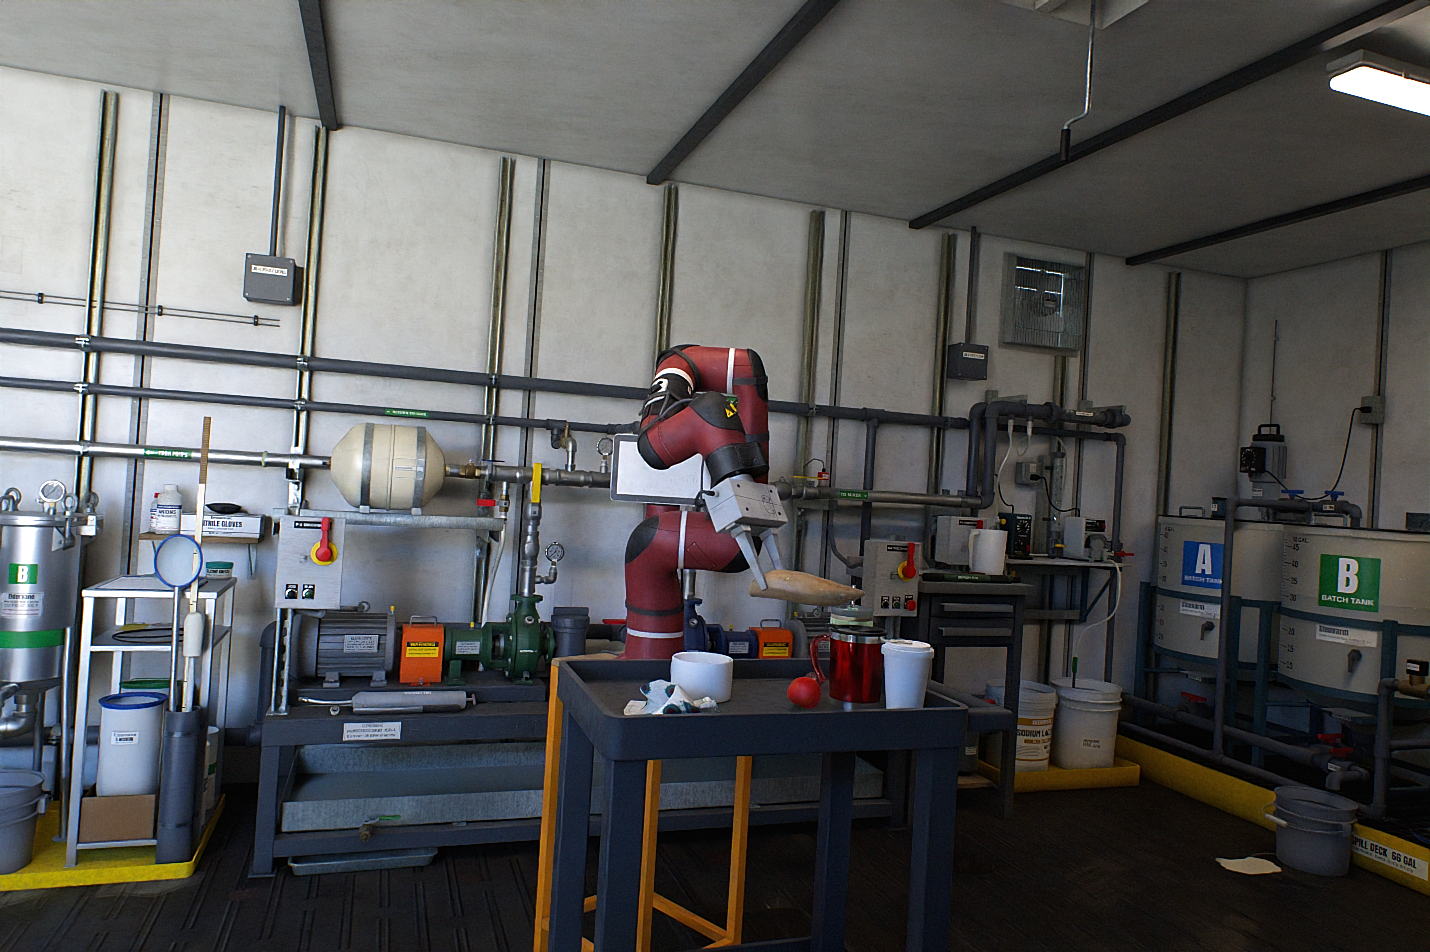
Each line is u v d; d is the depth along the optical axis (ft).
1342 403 14.307
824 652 11.605
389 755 11.150
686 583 11.246
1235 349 15.964
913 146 10.872
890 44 8.441
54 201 10.328
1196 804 12.862
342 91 10.285
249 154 10.961
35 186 10.268
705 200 12.814
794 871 9.783
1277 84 8.756
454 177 11.723
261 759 8.906
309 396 11.194
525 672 10.374
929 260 13.979
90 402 10.338
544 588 12.133
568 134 11.166
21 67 10.167
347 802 9.332
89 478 10.402
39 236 10.284
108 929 7.756
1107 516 15.101
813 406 12.950
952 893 9.479
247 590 10.990
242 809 10.557
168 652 10.726
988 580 11.608
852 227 13.554
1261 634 12.776
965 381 14.202
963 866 10.187
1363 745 12.189
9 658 9.099
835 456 13.482
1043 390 14.672
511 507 11.986
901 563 11.059
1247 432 15.854
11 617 9.101
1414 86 8.009
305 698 9.274
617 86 9.709
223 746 10.295
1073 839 11.223
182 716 8.775
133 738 9.001
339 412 11.067
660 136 11.047
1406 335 13.467
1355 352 14.164
